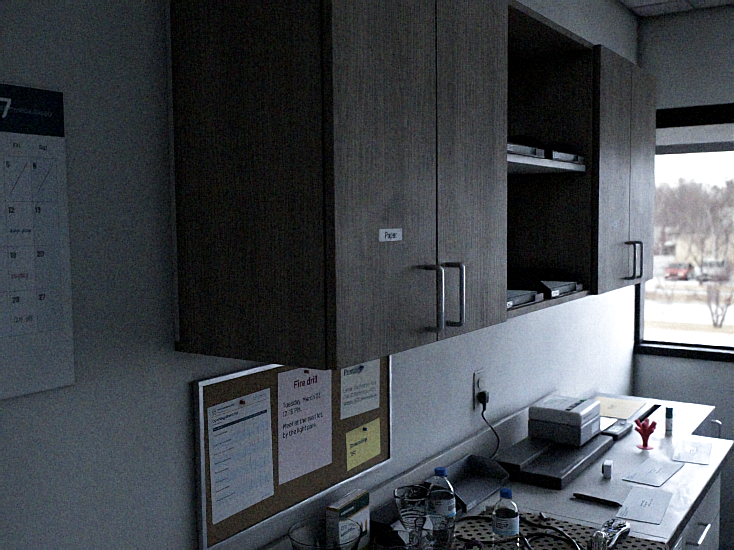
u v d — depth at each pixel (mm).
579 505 2009
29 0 1091
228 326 1258
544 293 1950
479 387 2335
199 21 1248
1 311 1067
